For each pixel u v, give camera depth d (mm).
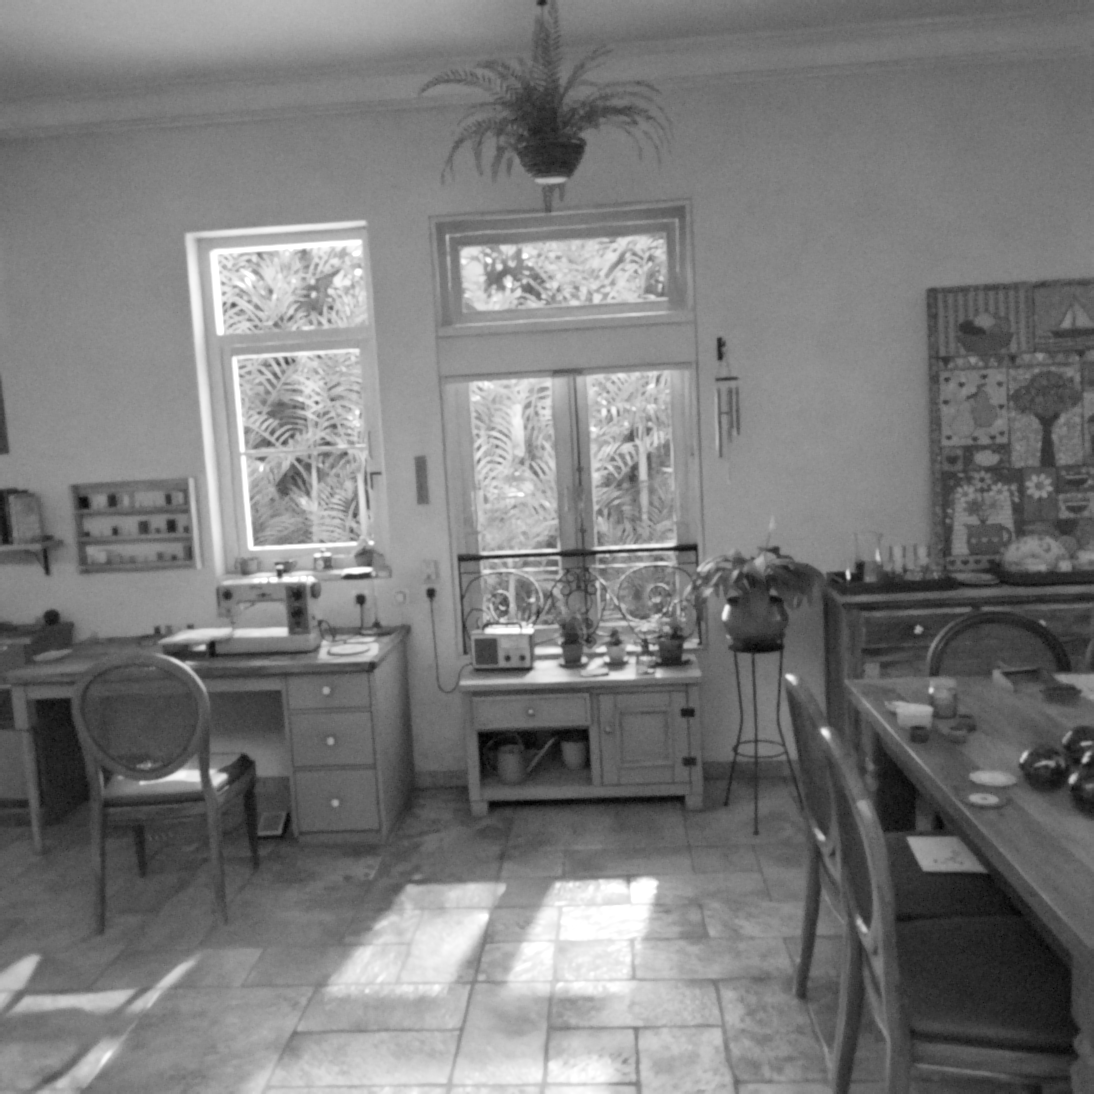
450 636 4611
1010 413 4274
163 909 3594
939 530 4315
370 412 4672
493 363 4453
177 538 4640
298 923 3435
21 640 4342
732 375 4401
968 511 4304
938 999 1987
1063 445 4265
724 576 3861
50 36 3749
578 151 3689
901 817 3043
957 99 4217
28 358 4590
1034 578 3992
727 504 4465
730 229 4333
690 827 4060
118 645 4482
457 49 4097
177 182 4459
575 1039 2702
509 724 4207
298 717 3987
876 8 3912
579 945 3188
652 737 4200
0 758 4401
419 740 4675
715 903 3414
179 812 3447
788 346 4373
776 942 3141
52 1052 2773
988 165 4239
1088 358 4243
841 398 4383
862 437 4396
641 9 3799
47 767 4448
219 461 4720
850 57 4187
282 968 3147
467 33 3937
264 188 4438
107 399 4588
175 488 4598
